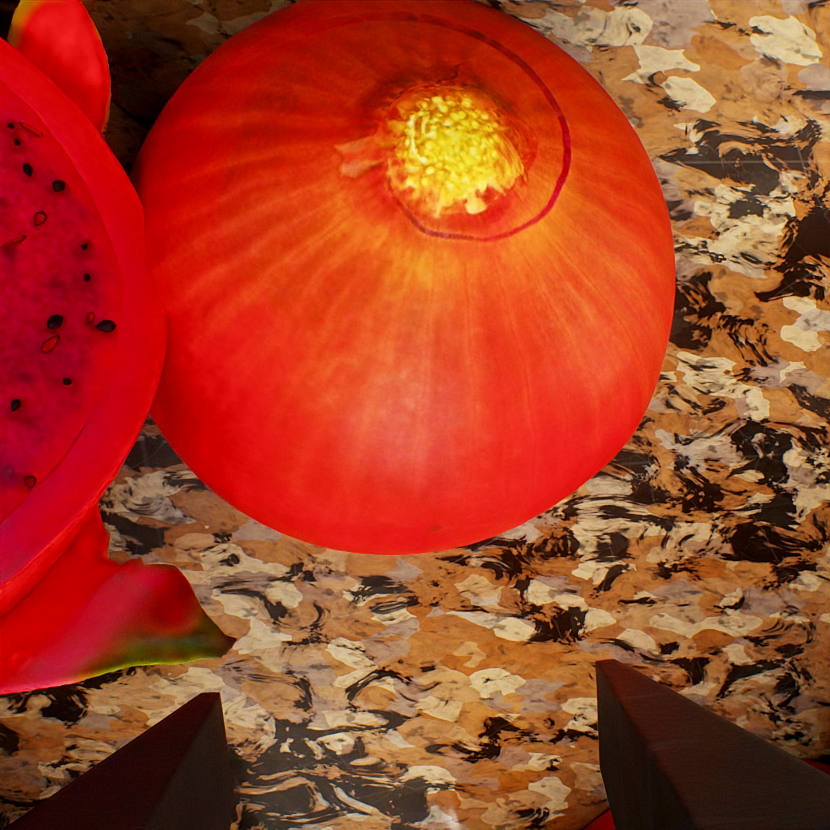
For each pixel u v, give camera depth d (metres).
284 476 0.226
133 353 0.221
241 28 0.267
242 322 0.216
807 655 0.339
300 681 0.321
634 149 0.232
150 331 0.222
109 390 0.218
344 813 0.336
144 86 0.269
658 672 0.335
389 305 0.210
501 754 0.337
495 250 0.209
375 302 0.210
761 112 0.289
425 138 0.203
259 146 0.214
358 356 0.213
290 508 0.231
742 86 0.286
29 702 0.313
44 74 0.230
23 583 0.214
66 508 0.212
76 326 0.220
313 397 0.217
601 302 0.220
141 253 0.225
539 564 0.319
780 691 0.342
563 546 0.318
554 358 0.219
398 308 0.210
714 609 0.331
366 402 0.216
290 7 0.233
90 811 0.133
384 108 0.206
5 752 0.316
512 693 0.331
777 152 0.292
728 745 0.135
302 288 0.211
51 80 0.230
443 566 0.316
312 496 0.227
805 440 0.318
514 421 0.221
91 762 0.321
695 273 0.299
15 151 0.225
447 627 0.322
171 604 0.219
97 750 0.320
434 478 0.223
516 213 0.209
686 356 0.306
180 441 0.235
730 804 0.126
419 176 0.203
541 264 0.213
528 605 0.323
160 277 0.223
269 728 0.324
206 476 0.238
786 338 0.308
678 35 0.280
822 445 0.319
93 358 0.219
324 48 0.218
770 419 0.315
